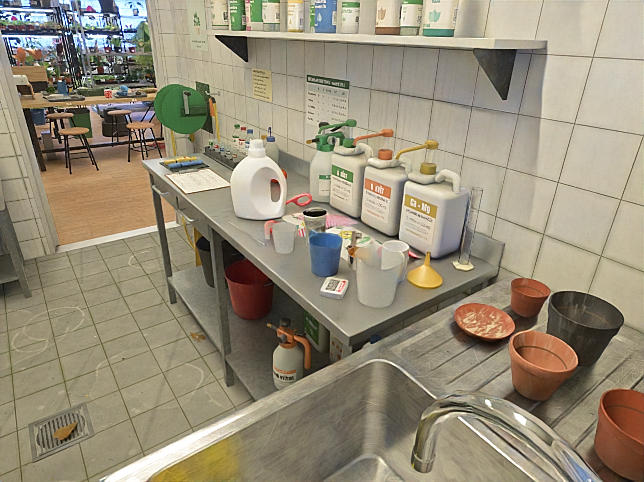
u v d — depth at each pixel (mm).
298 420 839
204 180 1963
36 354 2191
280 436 822
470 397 381
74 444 1723
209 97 2800
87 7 11660
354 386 912
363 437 999
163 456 697
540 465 708
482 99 1222
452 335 1007
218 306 1828
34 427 1794
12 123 2727
